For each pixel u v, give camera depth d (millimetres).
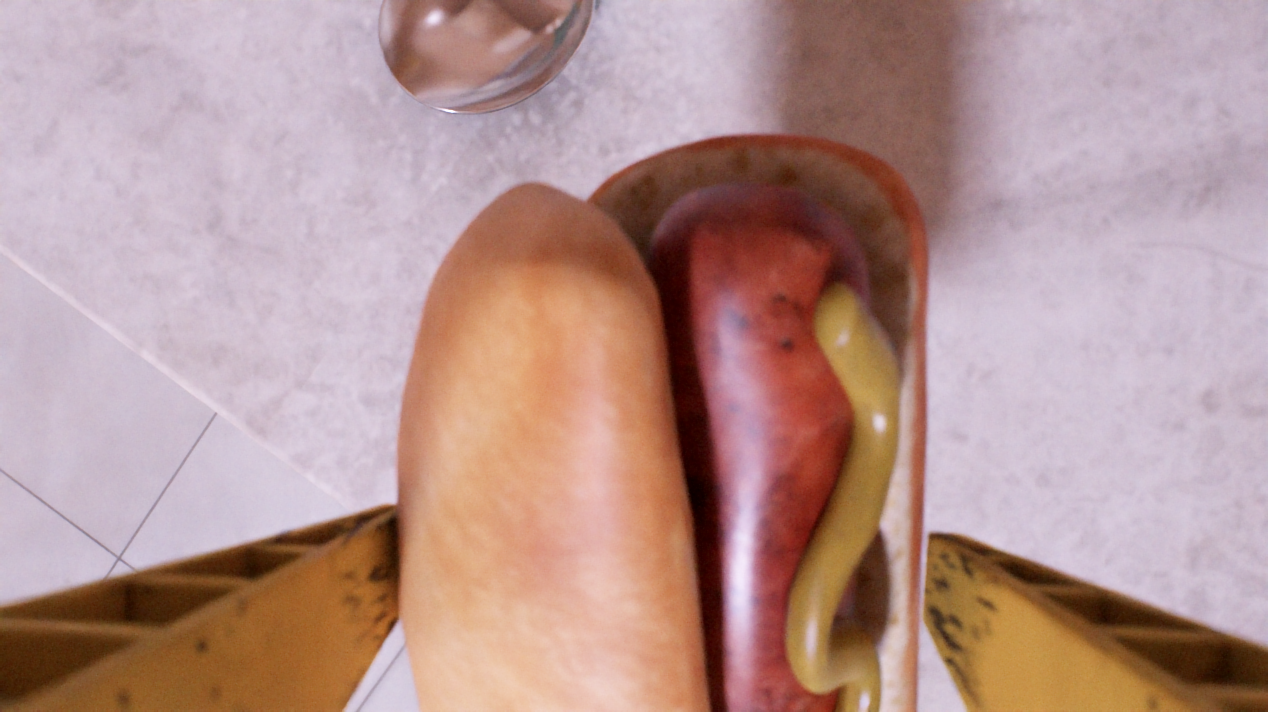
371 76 286
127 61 292
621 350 86
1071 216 272
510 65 273
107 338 1227
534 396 90
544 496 92
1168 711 63
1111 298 273
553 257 89
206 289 295
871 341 96
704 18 277
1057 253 273
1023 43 270
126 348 1226
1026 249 274
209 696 70
